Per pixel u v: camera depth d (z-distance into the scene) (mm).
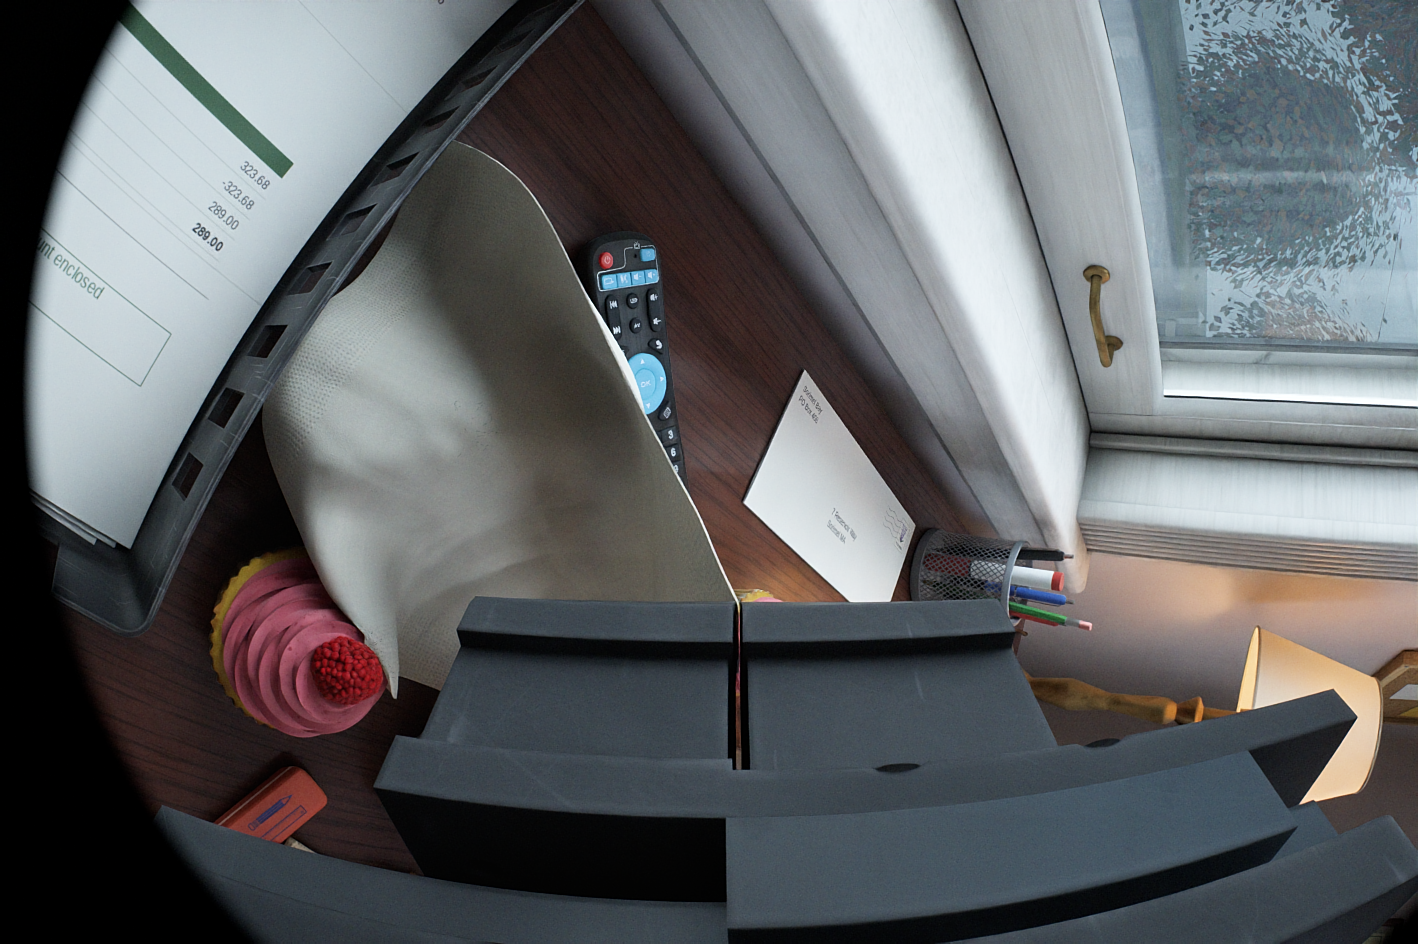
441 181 230
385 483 178
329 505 169
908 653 60
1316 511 559
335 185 206
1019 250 467
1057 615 565
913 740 50
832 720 52
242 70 169
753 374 429
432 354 203
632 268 319
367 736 222
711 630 59
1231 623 869
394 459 177
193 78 154
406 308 218
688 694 54
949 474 735
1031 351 499
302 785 188
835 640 59
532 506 236
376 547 188
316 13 187
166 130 150
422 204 232
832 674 57
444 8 232
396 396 182
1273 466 604
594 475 244
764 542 445
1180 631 970
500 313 232
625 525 255
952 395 556
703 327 389
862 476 548
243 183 176
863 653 59
